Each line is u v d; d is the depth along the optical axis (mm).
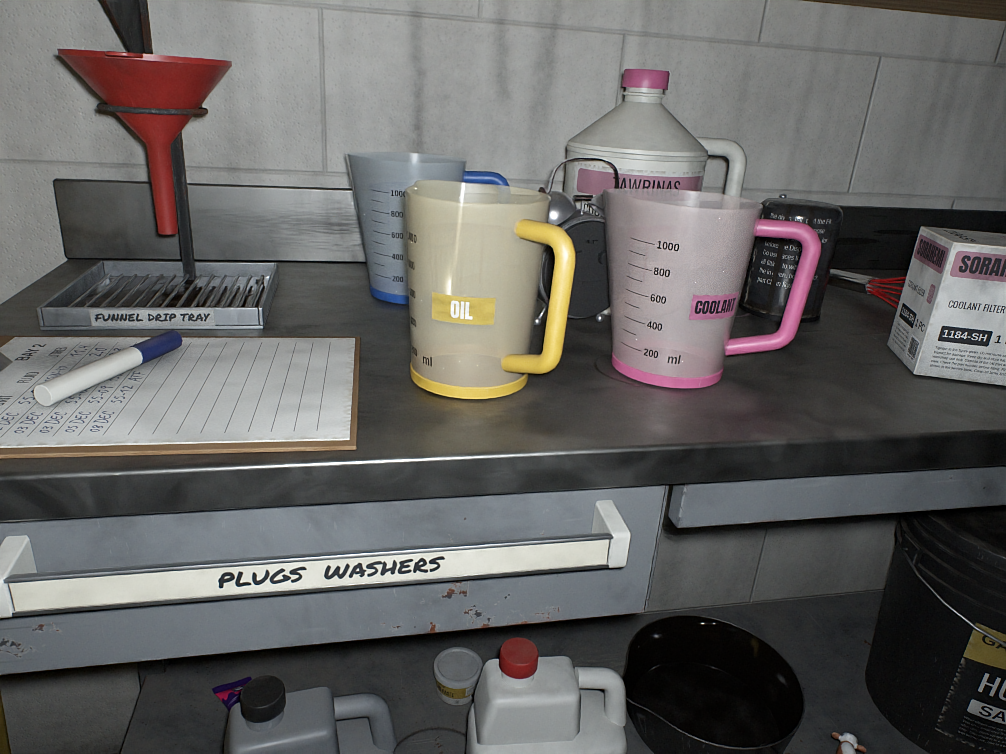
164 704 1058
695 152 765
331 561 485
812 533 1390
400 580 503
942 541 977
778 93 1040
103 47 850
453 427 525
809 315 825
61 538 482
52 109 864
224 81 890
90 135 883
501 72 952
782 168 1086
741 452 534
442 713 1074
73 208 881
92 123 878
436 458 485
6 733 985
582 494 556
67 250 898
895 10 1029
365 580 497
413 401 564
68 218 884
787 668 1089
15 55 836
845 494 619
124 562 498
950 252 644
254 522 507
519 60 951
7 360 572
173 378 565
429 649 1194
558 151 1007
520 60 951
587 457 508
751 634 1148
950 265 647
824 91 1053
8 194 889
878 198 1139
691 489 582
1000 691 968
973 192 1171
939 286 656
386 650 1186
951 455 579
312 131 932
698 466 531
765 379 658
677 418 565
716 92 1021
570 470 509
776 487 600
